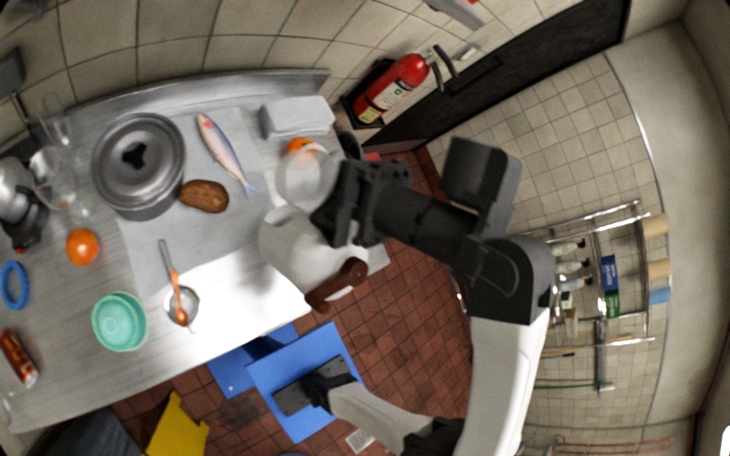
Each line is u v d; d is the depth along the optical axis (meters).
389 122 1.377
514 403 0.166
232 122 0.569
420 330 1.937
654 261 0.966
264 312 0.524
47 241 0.248
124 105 0.358
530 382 0.174
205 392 1.007
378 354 1.670
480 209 0.215
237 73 0.506
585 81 1.130
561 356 1.695
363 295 1.717
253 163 0.584
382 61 0.727
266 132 0.603
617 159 1.151
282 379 0.502
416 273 2.046
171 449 0.561
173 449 0.571
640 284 1.174
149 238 0.411
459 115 1.762
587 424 1.587
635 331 1.220
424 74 0.680
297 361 0.534
